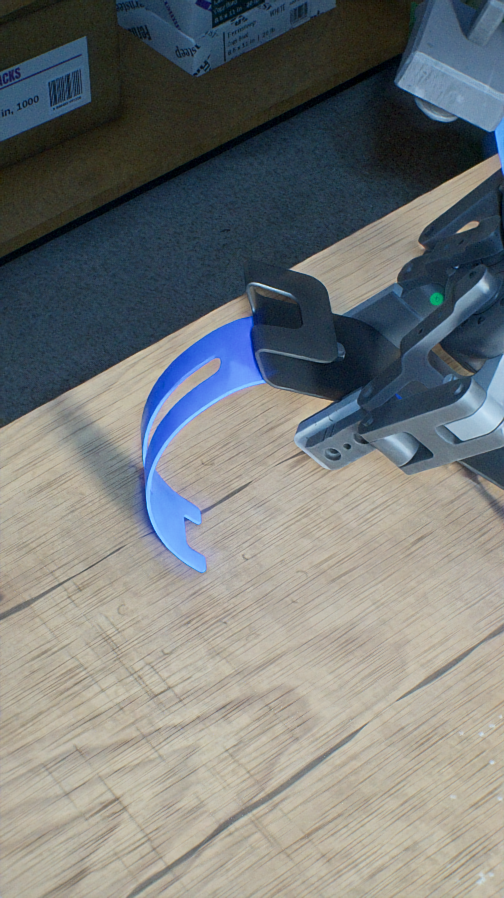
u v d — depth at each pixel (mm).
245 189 2429
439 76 678
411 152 2473
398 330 824
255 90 2412
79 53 2283
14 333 2264
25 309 2291
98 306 2293
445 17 690
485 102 680
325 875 756
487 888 751
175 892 752
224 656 825
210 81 2425
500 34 695
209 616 840
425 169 2450
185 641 831
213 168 2456
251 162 2463
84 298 2302
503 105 679
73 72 2293
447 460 740
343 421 781
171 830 770
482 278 737
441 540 866
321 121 2516
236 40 2436
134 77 2433
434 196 1020
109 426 914
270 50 2466
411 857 760
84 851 764
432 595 846
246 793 781
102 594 848
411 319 818
